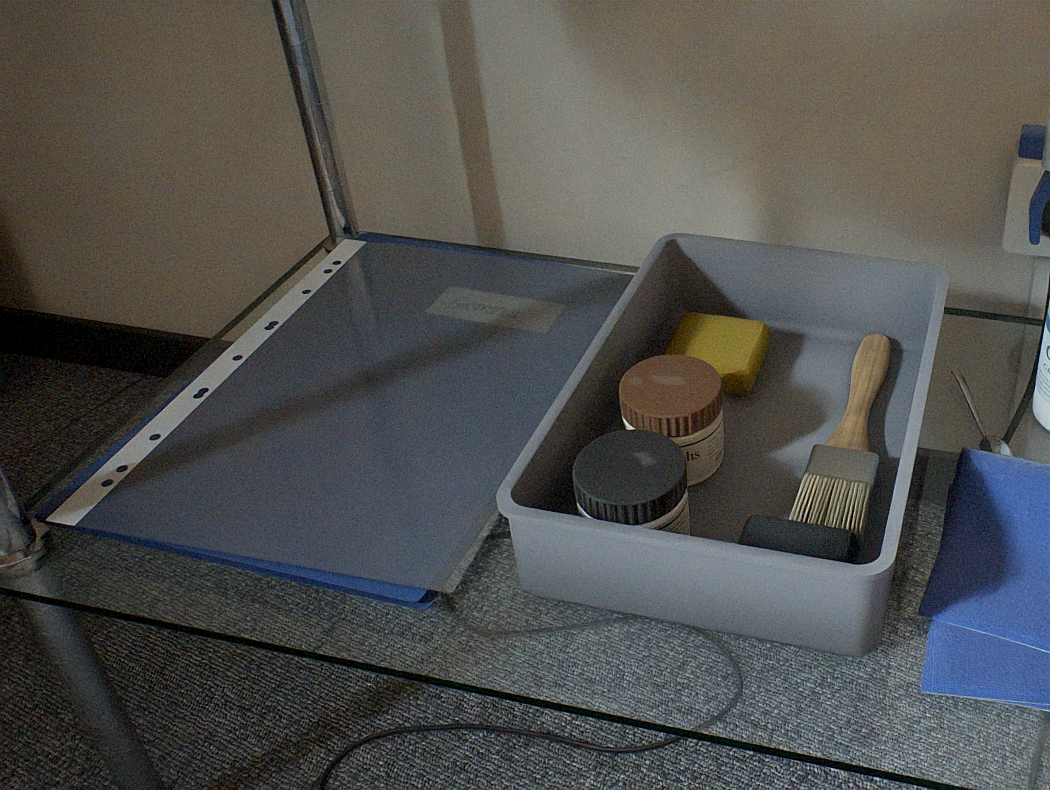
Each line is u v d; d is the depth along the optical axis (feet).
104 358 3.771
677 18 2.686
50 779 2.526
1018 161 2.556
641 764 2.570
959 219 2.808
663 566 1.763
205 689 2.730
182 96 3.148
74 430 3.535
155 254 3.508
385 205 3.195
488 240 3.180
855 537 1.905
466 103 2.949
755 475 2.135
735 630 1.807
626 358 2.291
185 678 2.757
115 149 3.310
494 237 3.170
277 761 2.569
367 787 2.516
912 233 2.859
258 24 2.962
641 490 1.837
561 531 1.772
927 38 2.574
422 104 2.982
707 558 1.730
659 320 2.486
